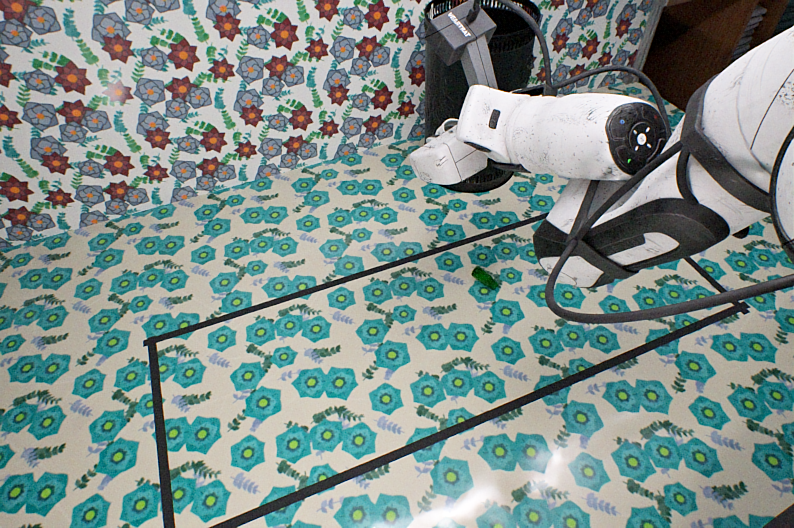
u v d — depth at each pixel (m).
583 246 0.485
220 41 0.921
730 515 0.653
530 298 0.902
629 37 1.297
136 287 0.948
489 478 0.695
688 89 2.058
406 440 0.735
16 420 0.774
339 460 0.718
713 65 1.926
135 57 0.884
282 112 1.065
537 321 0.869
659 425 0.737
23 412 0.783
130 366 0.833
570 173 0.524
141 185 1.053
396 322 0.877
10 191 0.957
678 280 0.919
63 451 0.739
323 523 0.663
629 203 0.430
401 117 1.192
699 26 1.927
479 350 0.834
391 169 1.164
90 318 0.902
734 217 0.367
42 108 0.881
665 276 0.926
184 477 0.708
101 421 0.769
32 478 0.714
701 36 1.932
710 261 0.947
